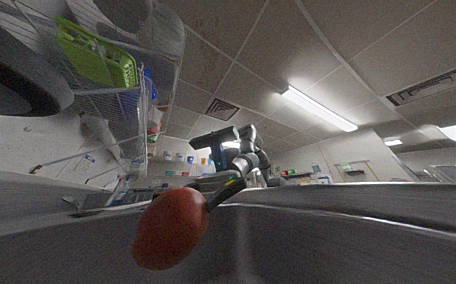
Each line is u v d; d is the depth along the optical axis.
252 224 0.425
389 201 0.246
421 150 4.585
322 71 1.678
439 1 1.296
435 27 1.444
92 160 1.060
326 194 0.315
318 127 2.993
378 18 1.304
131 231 0.321
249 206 0.455
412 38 1.489
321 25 1.280
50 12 0.592
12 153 0.568
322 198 0.320
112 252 0.299
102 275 0.286
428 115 2.747
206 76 1.678
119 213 0.349
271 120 2.667
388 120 2.833
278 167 4.804
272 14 1.185
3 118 0.514
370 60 1.620
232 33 1.279
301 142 3.817
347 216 0.244
